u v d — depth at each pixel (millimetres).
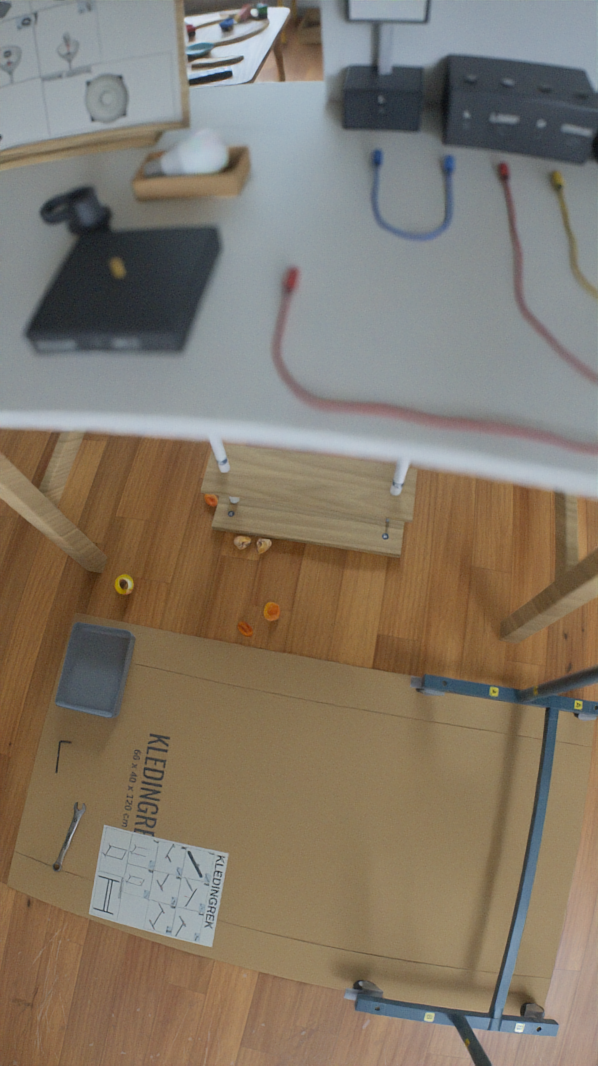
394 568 1119
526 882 794
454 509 1136
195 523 1228
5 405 447
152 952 952
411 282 418
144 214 511
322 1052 836
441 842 931
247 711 1075
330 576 1137
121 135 557
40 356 459
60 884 1019
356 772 1002
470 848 917
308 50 2045
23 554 1284
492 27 403
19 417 446
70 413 429
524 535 1091
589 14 354
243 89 596
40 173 594
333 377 396
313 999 876
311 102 556
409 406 378
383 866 936
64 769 1097
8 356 468
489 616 1052
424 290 413
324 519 1160
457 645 1047
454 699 1011
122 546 1242
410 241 436
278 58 1550
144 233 450
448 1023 736
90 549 1146
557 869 869
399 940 884
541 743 952
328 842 968
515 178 451
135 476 1297
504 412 364
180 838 1015
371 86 464
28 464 1371
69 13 451
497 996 738
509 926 853
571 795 909
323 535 1149
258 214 479
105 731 1109
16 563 1280
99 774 1082
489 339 387
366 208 460
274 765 1032
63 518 1010
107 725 1112
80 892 1008
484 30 410
